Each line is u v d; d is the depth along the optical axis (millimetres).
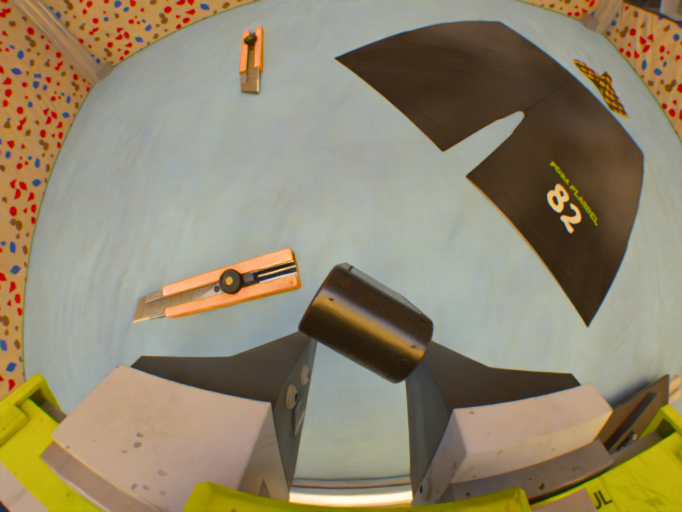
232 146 310
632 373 180
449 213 258
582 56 309
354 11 372
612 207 232
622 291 209
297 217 275
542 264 234
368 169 279
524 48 313
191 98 351
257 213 281
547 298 225
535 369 210
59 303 296
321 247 264
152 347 259
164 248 287
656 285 197
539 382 51
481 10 356
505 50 313
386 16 358
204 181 302
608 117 264
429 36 330
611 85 275
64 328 283
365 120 296
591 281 218
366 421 220
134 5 328
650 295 197
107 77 467
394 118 293
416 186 269
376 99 303
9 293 276
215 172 303
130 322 270
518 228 244
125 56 463
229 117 324
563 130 265
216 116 329
